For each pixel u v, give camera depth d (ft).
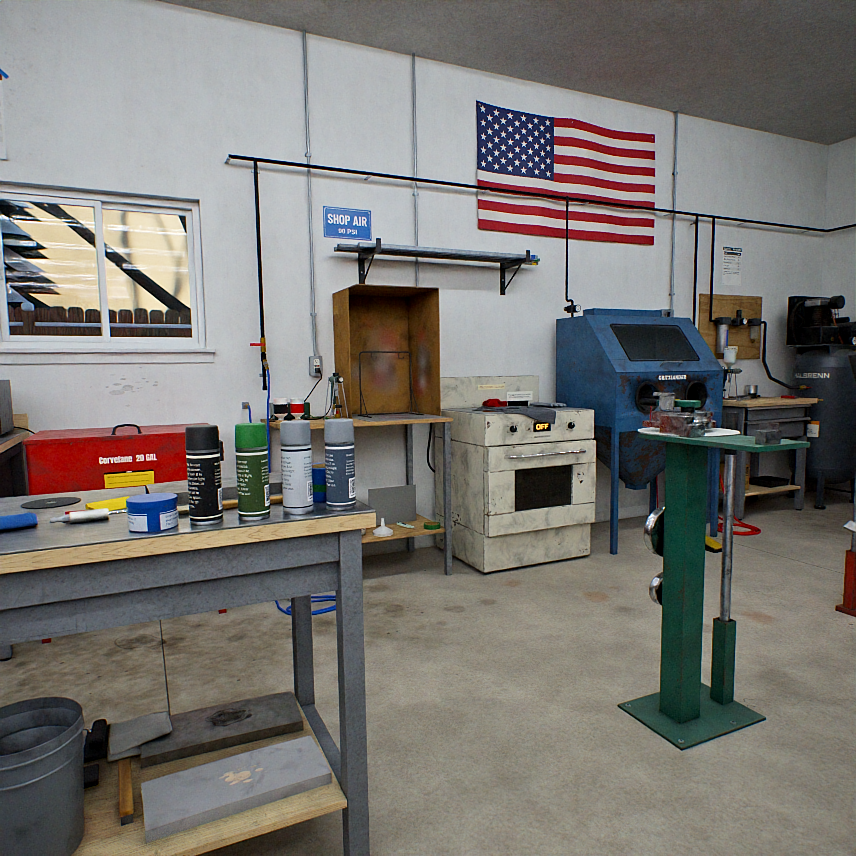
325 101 11.792
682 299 16.035
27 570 3.590
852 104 15.083
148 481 9.283
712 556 12.544
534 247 14.022
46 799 3.920
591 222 14.541
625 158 14.831
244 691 7.499
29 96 9.848
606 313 13.766
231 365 11.493
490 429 11.245
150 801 4.477
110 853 4.130
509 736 6.497
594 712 6.925
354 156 12.117
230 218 11.263
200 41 10.804
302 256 11.865
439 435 12.903
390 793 5.648
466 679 7.708
